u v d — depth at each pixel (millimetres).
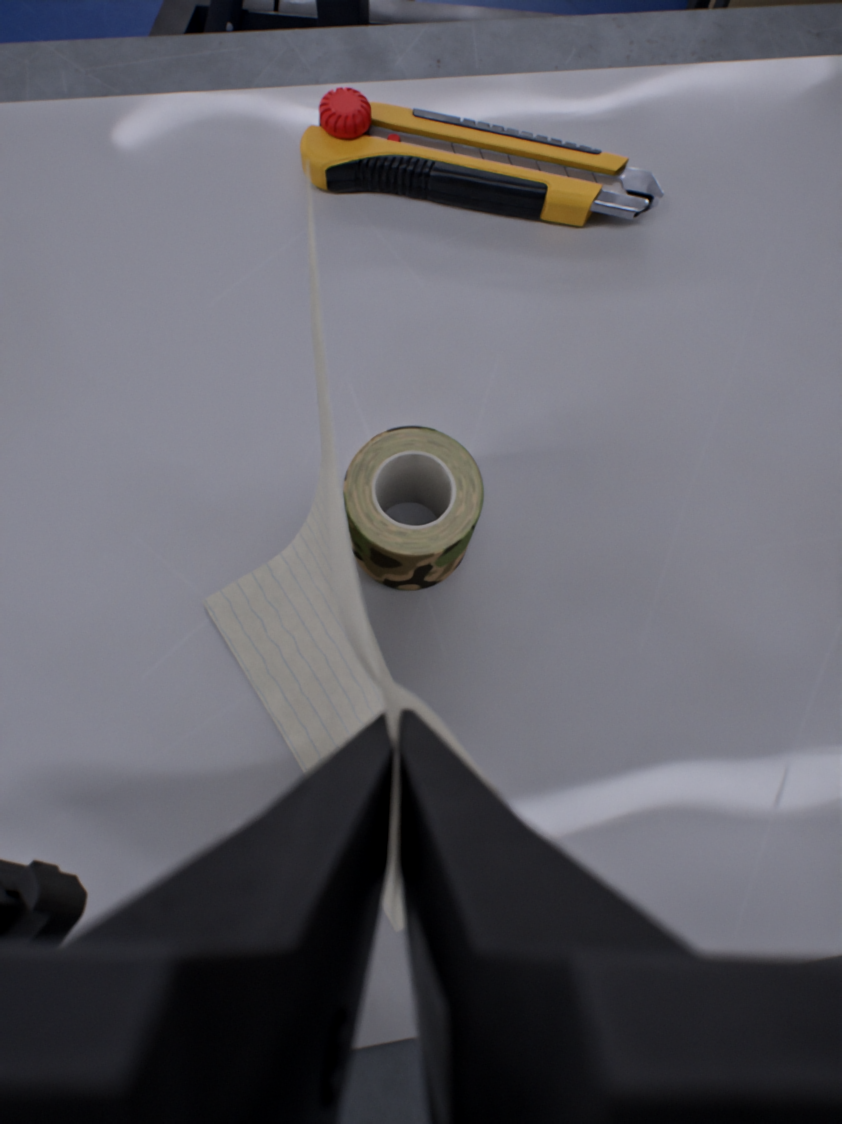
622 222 351
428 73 370
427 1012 71
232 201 340
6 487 294
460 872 61
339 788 77
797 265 351
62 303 319
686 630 296
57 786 265
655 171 361
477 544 301
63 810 263
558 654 290
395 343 324
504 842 66
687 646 295
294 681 279
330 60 368
